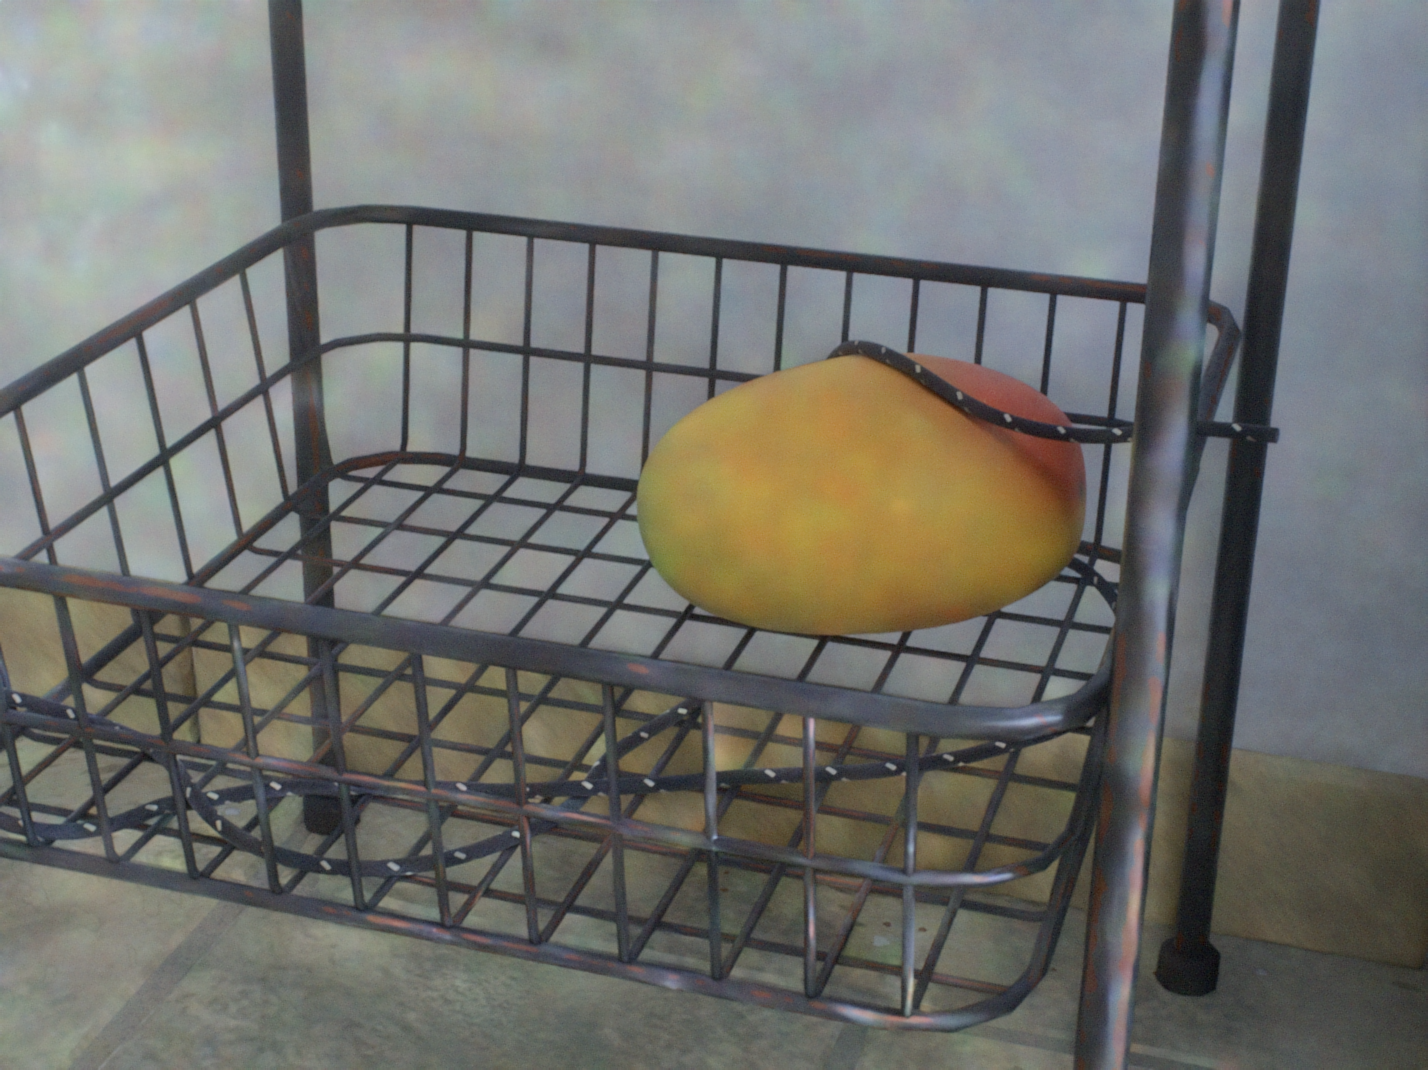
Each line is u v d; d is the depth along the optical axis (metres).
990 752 0.643
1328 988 0.830
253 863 0.894
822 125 0.799
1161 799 0.845
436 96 0.838
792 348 0.834
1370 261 0.761
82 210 0.901
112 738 0.564
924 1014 0.536
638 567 0.888
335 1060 0.784
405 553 0.917
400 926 0.568
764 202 0.816
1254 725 0.837
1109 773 0.489
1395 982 0.834
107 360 0.924
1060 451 0.672
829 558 0.667
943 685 0.868
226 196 0.879
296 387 0.843
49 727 0.569
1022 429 0.653
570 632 0.908
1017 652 0.854
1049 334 0.763
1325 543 0.803
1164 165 0.438
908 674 0.871
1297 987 0.830
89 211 0.900
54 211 0.905
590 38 0.812
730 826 0.905
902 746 0.869
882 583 0.668
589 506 0.884
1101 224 0.783
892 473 0.660
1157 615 0.472
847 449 0.665
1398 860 0.826
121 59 0.870
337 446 0.907
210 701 0.674
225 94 0.863
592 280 0.805
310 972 0.829
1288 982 0.833
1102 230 0.784
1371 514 0.794
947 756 0.638
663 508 0.693
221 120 0.868
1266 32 0.744
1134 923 0.502
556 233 0.802
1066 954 0.846
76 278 0.913
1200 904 0.814
